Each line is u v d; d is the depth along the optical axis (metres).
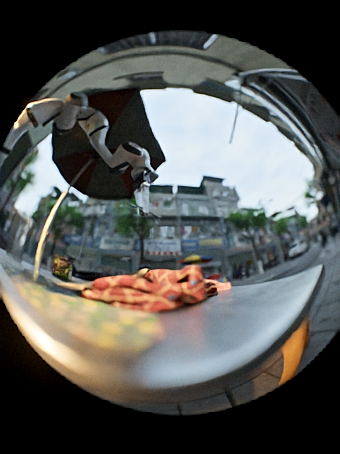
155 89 1.958
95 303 0.084
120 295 0.097
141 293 0.124
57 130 0.139
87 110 0.176
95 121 0.227
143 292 0.129
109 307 0.085
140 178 0.389
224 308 0.091
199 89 2.012
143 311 0.089
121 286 0.117
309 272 0.067
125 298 0.098
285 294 0.058
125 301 0.097
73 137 0.718
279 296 0.062
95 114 0.210
